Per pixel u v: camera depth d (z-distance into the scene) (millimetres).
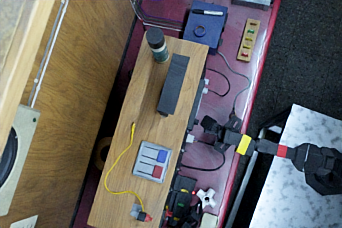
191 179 1373
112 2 1156
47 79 862
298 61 2296
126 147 1094
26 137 707
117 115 1493
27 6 294
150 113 1102
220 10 1415
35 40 306
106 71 1285
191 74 1107
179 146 1077
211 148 1432
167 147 1081
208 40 1402
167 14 1537
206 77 1477
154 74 1119
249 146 1080
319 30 2311
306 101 2253
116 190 1077
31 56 307
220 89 1464
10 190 701
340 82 2248
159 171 1059
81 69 1053
